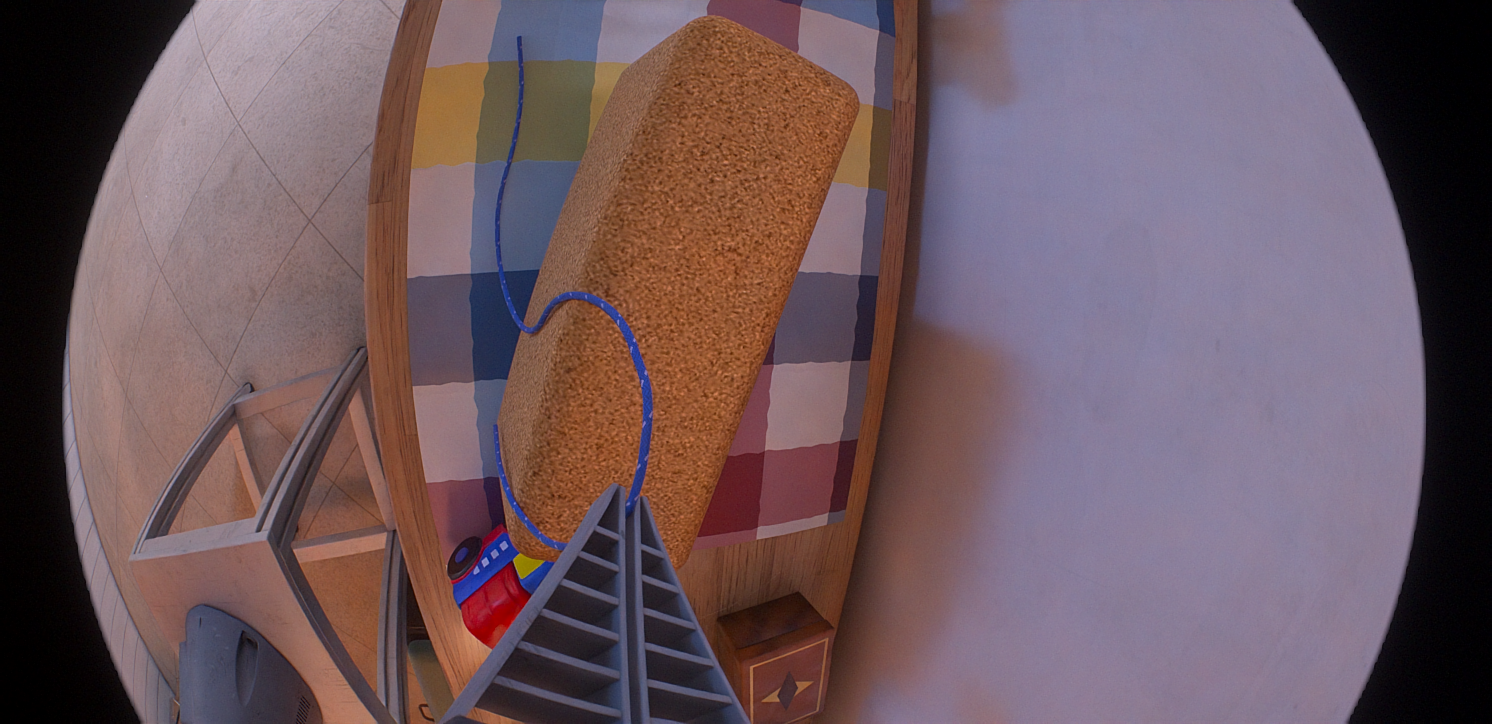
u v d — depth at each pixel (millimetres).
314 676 392
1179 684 197
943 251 376
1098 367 270
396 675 601
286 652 368
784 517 421
